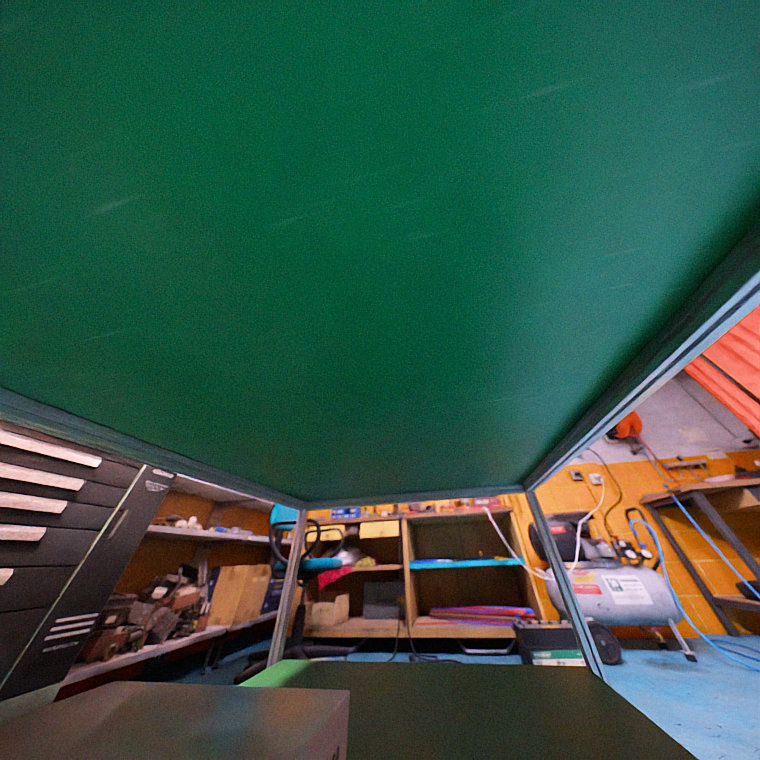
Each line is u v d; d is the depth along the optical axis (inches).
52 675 27.20
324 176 6.84
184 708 9.58
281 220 7.67
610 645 49.11
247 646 69.09
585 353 13.33
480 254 8.76
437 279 9.48
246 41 5.04
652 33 5.14
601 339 12.49
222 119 5.90
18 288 9.16
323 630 62.67
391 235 8.14
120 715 9.31
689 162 6.88
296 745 7.35
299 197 7.21
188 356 12.40
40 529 27.52
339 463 26.50
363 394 15.78
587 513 67.15
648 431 95.48
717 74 5.62
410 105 5.83
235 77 5.40
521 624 48.72
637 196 7.50
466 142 6.38
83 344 11.50
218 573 65.94
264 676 26.49
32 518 27.58
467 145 6.43
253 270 8.93
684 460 86.68
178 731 8.23
